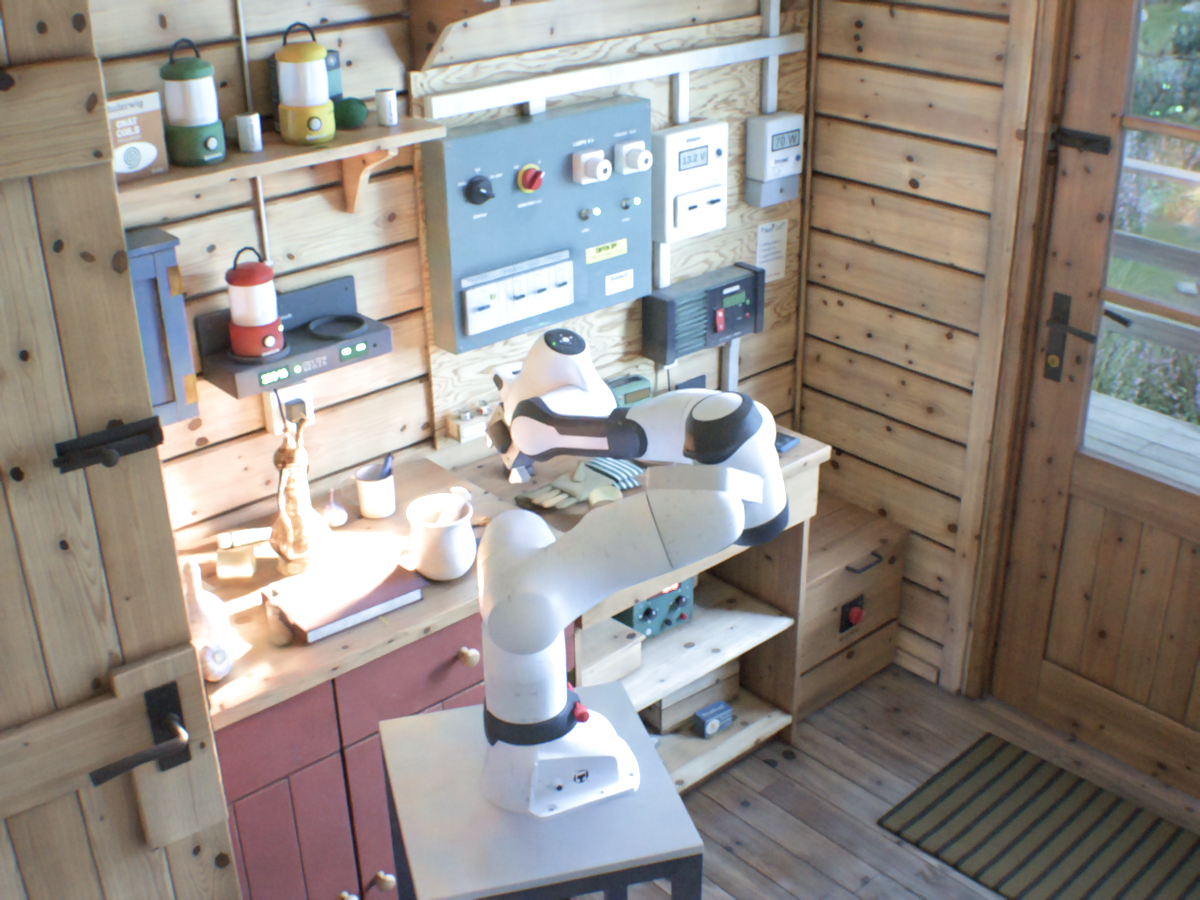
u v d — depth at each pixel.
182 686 1.715
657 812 1.886
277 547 2.342
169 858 1.819
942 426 3.238
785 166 3.132
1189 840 2.923
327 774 2.228
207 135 2.110
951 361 3.161
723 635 3.075
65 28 1.379
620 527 1.748
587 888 1.807
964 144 2.971
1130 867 2.863
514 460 2.297
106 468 1.576
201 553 2.441
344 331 2.472
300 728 2.159
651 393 3.016
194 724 1.745
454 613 2.275
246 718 2.080
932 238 3.094
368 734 2.261
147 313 2.203
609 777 1.924
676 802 1.904
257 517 2.577
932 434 3.285
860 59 3.094
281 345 2.371
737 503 1.762
